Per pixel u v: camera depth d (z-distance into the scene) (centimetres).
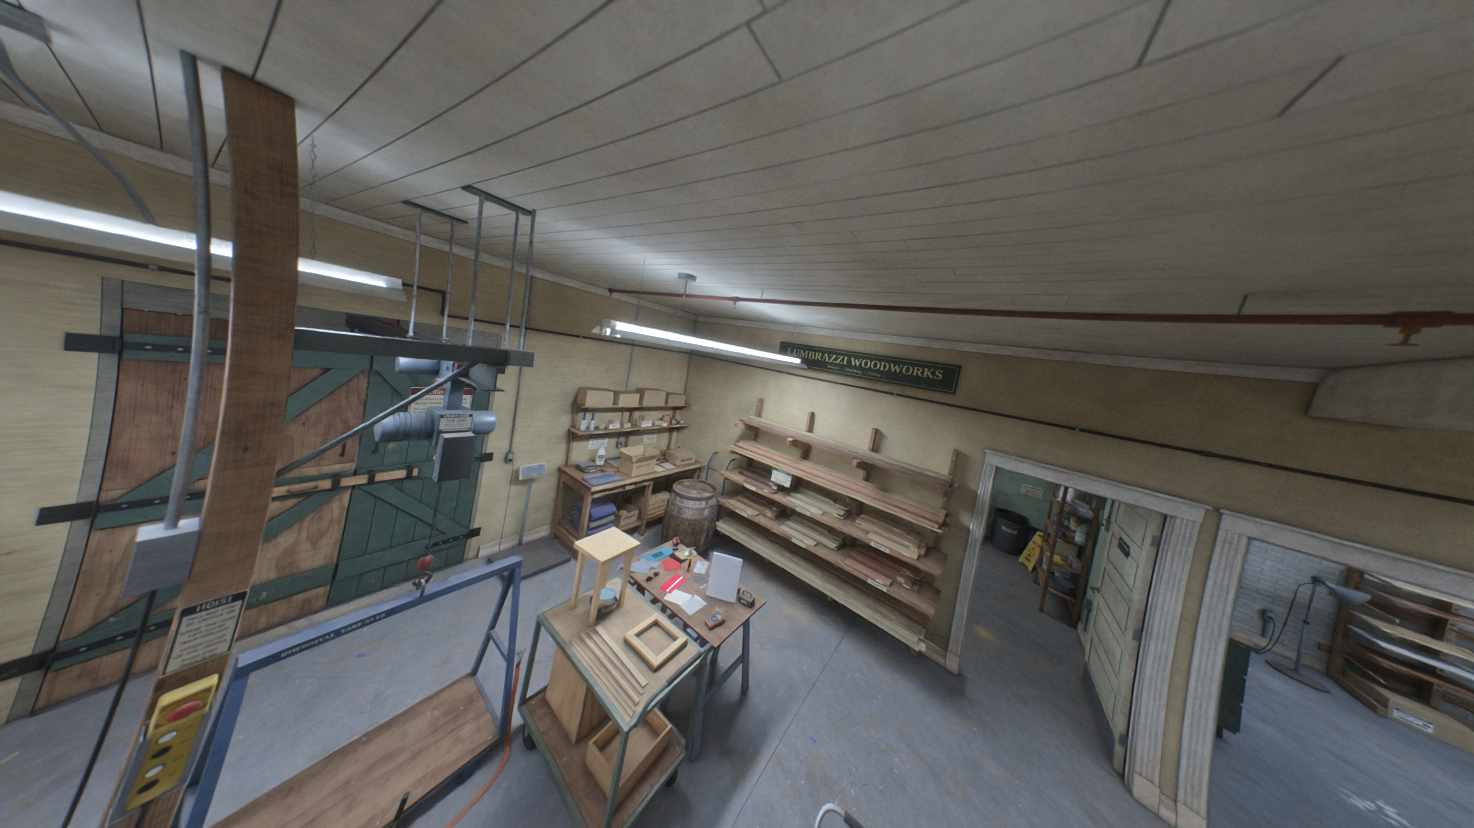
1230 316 139.7
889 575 350.1
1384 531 243.4
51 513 242.3
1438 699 485.3
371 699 257.6
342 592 324.1
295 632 299.7
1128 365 292.0
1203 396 273.7
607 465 465.5
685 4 57.2
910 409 380.3
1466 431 217.6
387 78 96.9
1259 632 540.2
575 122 93.4
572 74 77.1
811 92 68.0
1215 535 270.0
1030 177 83.2
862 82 64.1
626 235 185.6
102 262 236.0
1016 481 673.3
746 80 68.1
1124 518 345.2
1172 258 115.7
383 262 300.9
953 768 271.1
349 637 296.8
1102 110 64.5
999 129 70.3
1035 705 339.7
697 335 573.4
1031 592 525.3
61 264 230.6
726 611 266.4
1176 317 145.6
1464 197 84.2
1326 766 376.8
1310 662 522.6
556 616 233.6
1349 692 494.6
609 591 247.7
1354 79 59.6
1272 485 259.6
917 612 320.3
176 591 271.5
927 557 332.0
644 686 198.0
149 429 252.8
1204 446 272.8
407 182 177.5
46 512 241.5
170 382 253.4
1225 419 268.8
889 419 392.4
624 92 78.3
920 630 330.3
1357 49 55.7
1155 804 285.9
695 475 543.3
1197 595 274.0
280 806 205.9
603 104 83.8
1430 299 132.8
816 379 438.6
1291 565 527.8
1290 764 365.5
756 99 72.2
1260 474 261.7
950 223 109.5
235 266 119.4
